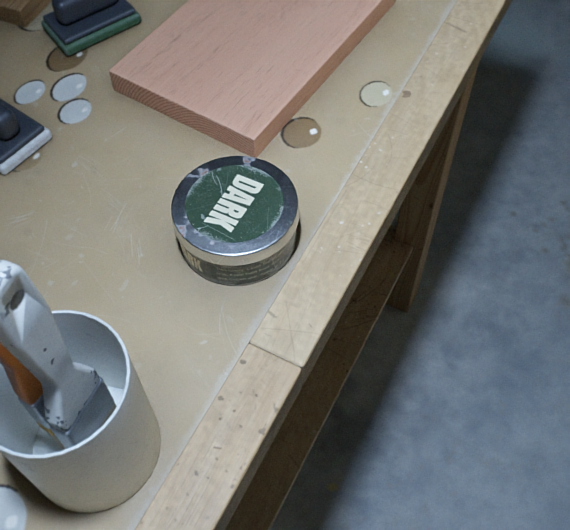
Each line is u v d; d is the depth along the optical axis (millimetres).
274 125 629
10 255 581
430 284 1574
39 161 639
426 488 1324
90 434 424
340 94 668
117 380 494
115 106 674
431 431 1385
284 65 659
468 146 1797
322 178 611
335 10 700
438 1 738
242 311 540
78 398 395
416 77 676
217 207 541
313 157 625
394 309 1543
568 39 2005
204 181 556
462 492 1316
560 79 1916
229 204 542
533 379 1435
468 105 1879
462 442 1369
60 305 552
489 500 1306
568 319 1507
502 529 1276
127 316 543
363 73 682
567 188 1705
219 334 530
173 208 543
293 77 649
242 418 493
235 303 545
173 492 466
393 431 1389
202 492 465
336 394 1184
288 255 557
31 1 743
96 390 412
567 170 1737
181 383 509
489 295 1550
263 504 1089
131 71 665
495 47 2002
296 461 1124
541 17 2065
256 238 523
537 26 2043
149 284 558
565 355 1461
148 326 537
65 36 709
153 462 469
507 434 1374
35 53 724
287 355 518
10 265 301
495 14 723
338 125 645
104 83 693
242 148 627
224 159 568
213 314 540
